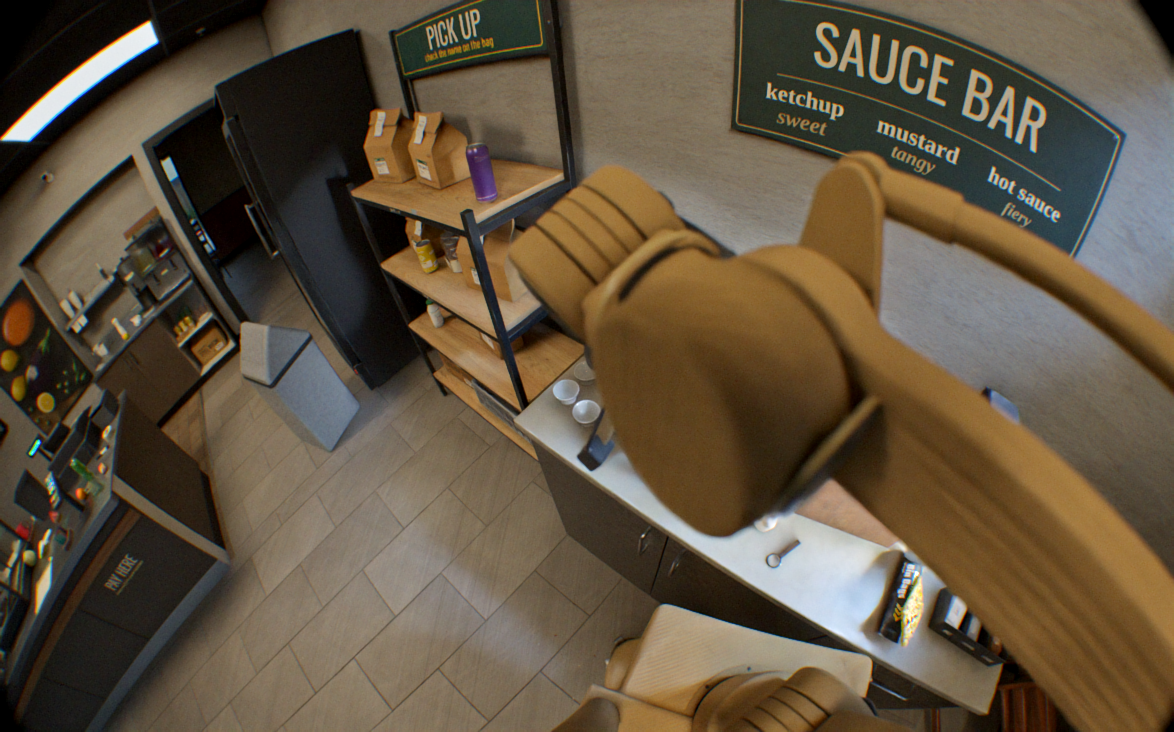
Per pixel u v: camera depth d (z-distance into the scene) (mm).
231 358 2769
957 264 513
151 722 707
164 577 1100
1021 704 429
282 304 3237
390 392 2280
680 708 397
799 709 228
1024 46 179
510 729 1114
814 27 414
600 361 139
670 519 744
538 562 1577
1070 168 229
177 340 2250
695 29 559
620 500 793
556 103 857
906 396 86
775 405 90
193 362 2435
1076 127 181
